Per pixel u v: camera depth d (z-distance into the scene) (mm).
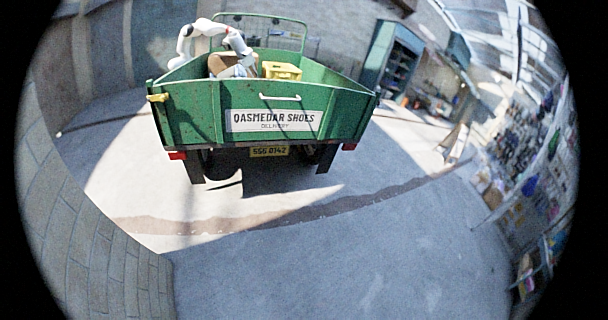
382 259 854
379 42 3165
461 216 1222
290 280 708
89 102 1579
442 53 3894
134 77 2203
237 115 570
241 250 790
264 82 517
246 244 825
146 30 1677
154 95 382
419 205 1290
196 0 1756
